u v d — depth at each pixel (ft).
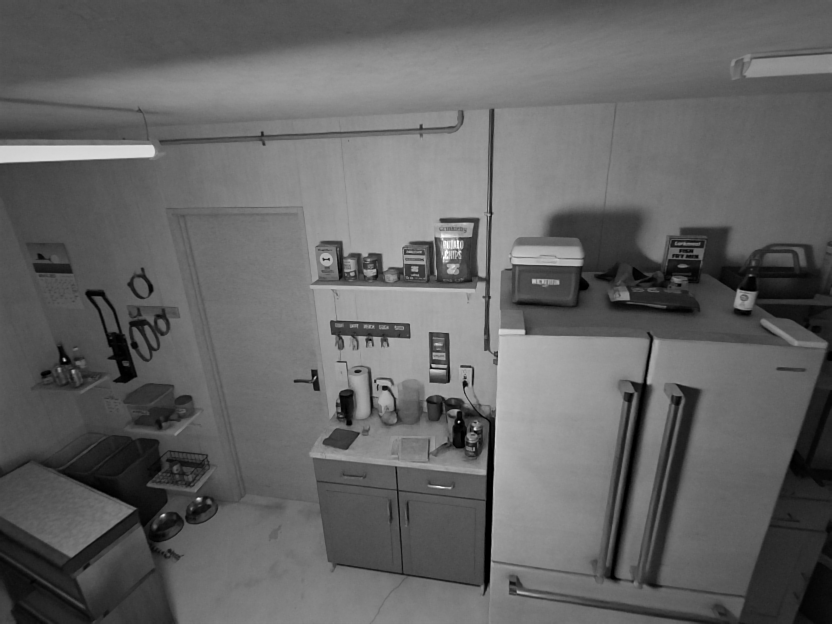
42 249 8.593
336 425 7.912
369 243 7.298
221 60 2.343
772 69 2.708
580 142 6.169
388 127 6.585
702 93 5.113
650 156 6.067
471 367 7.761
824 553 7.445
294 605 7.811
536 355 4.497
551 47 2.325
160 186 7.654
